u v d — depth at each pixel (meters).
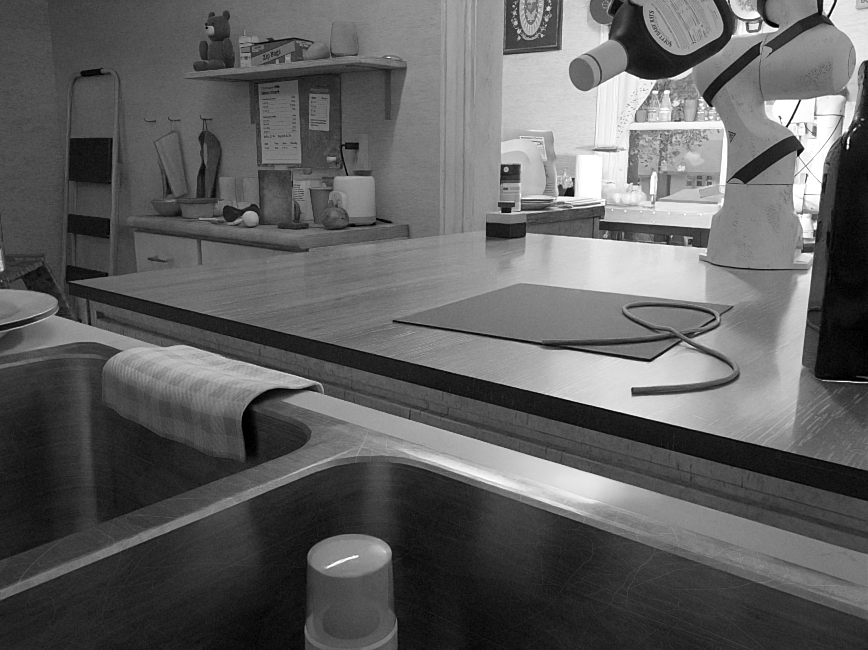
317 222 2.450
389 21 2.379
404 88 2.386
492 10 2.226
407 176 2.437
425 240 1.716
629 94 4.888
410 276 1.230
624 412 0.597
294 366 0.882
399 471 0.517
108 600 0.398
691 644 0.400
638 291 1.109
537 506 0.452
